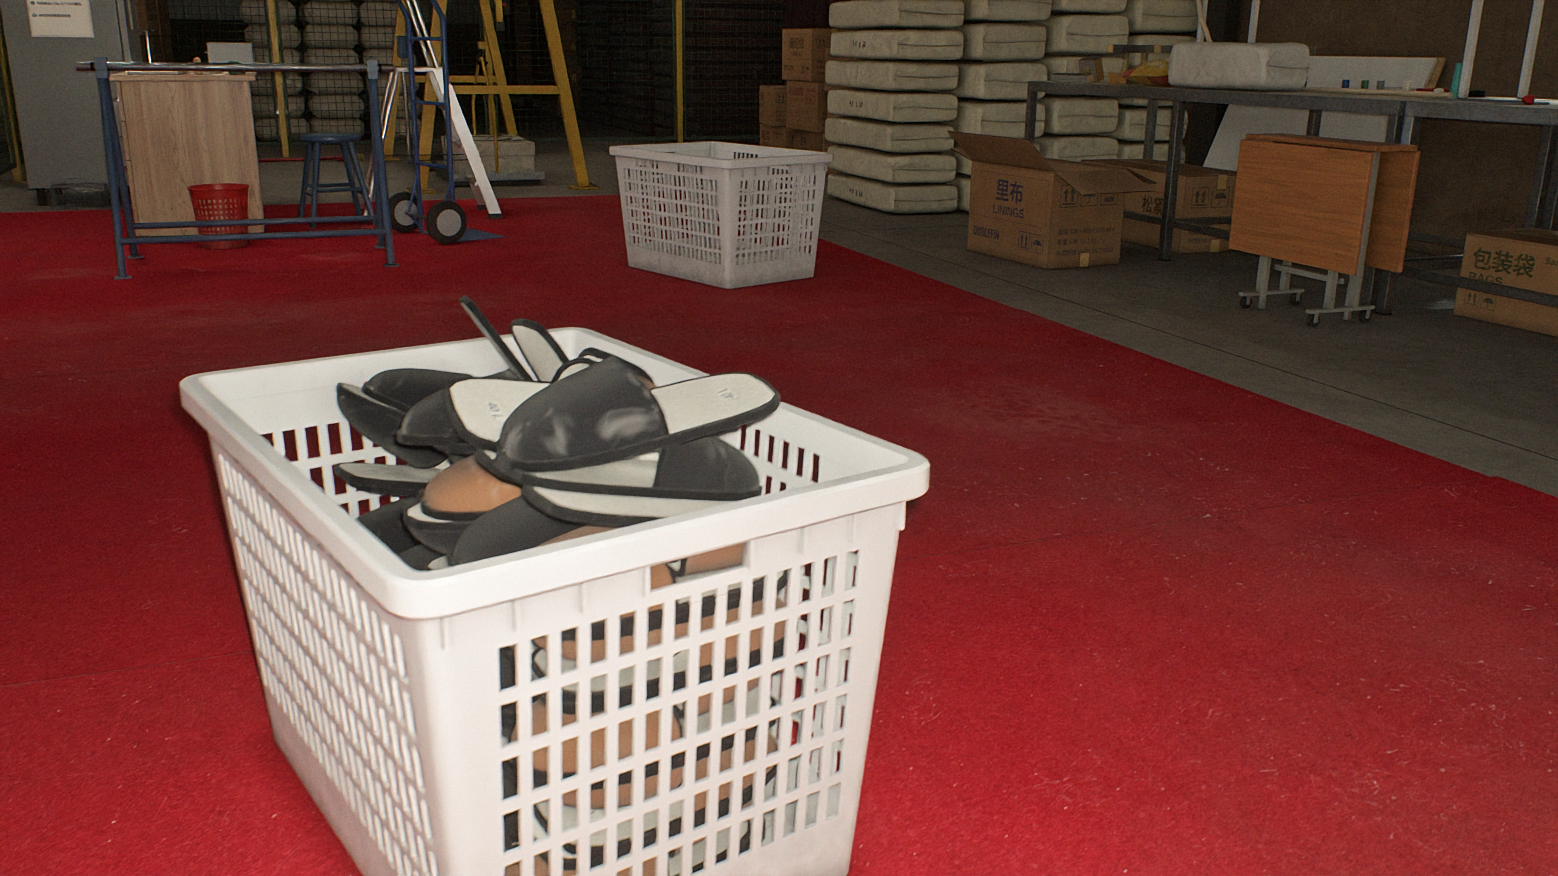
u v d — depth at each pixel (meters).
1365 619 2.130
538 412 1.186
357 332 4.143
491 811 1.127
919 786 1.632
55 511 2.545
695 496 1.247
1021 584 2.253
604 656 1.170
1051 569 2.320
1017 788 1.630
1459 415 3.349
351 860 1.471
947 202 7.281
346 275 5.150
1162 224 5.739
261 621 1.600
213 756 1.681
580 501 1.152
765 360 3.840
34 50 6.938
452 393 1.306
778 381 3.601
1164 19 7.174
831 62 7.738
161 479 2.737
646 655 1.176
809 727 1.338
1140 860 1.488
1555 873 1.474
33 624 2.053
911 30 6.961
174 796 1.591
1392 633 2.080
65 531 2.442
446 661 1.052
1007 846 1.511
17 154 8.257
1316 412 3.361
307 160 6.574
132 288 4.828
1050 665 1.957
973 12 7.003
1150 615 2.135
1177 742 1.744
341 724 1.358
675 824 1.270
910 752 1.711
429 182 8.630
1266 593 2.228
